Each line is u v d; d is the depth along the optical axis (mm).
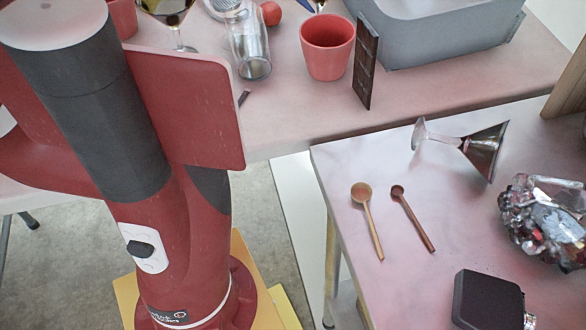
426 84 963
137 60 440
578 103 882
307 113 917
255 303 856
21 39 368
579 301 686
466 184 809
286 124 900
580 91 855
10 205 814
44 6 393
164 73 444
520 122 894
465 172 824
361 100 930
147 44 1048
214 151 523
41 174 630
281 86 965
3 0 317
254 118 910
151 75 449
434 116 932
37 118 534
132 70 449
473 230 754
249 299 856
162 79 450
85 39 382
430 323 665
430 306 679
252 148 866
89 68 398
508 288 666
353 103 932
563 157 842
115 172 492
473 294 646
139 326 837
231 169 548
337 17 949
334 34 975
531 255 728
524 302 665
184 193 619
